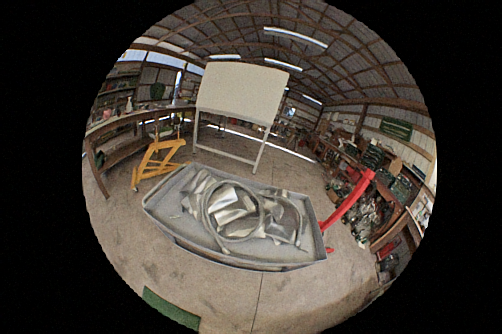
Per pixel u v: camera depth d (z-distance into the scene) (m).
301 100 6.113
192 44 1.615
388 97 0.901
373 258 0.521
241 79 1.130
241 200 0.502
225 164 1.839
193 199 0.381
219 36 1.561
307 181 2.206
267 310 0.241
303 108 6.359
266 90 1.184
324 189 2.120
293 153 3.751
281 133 4.569
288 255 0.341
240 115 1.394
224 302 0.261
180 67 2.597
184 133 2.526
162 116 3.402
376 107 1.644
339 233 1.081
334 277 0.485
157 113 0.944
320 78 3.592
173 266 0.360
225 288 0.382
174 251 0.477
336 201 1.685
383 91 1.014
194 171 0.627
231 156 1.730
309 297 0.331
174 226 0.295
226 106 1.339
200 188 0.437
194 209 0.354
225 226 0.391
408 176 0.567
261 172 1.972
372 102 1.670
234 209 0.438
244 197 0.522
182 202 0.395
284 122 6.512
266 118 1.372
